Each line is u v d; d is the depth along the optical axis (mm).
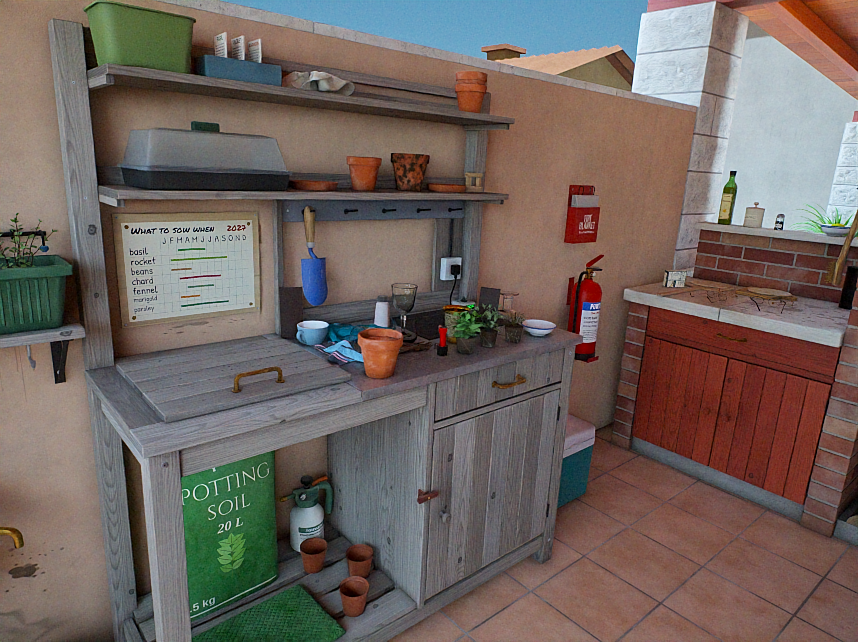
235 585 1752
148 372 1435
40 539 1581
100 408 1532
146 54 1314
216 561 1686
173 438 1152
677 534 2446
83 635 1716
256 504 1734
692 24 3311
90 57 1388
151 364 1490
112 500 1605
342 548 2034
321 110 1838
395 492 1809
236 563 1732
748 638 1908
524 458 1986
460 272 2303
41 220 1423
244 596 1785
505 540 2022
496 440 1861
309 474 2124
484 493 1882
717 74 3391
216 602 1717
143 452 1118
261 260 1819
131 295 1586
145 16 1290
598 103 2745
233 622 1647
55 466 1565
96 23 1286
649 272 3410
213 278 1723
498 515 1961
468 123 2115
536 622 1931
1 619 1562
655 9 3533
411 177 1906
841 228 2837
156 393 1312
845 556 2356
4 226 1378
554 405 2033
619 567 2223
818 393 2438
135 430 1176
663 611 2008
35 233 1317
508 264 2582
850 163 6360
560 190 2704
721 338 2712
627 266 3236
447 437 1704
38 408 1509
